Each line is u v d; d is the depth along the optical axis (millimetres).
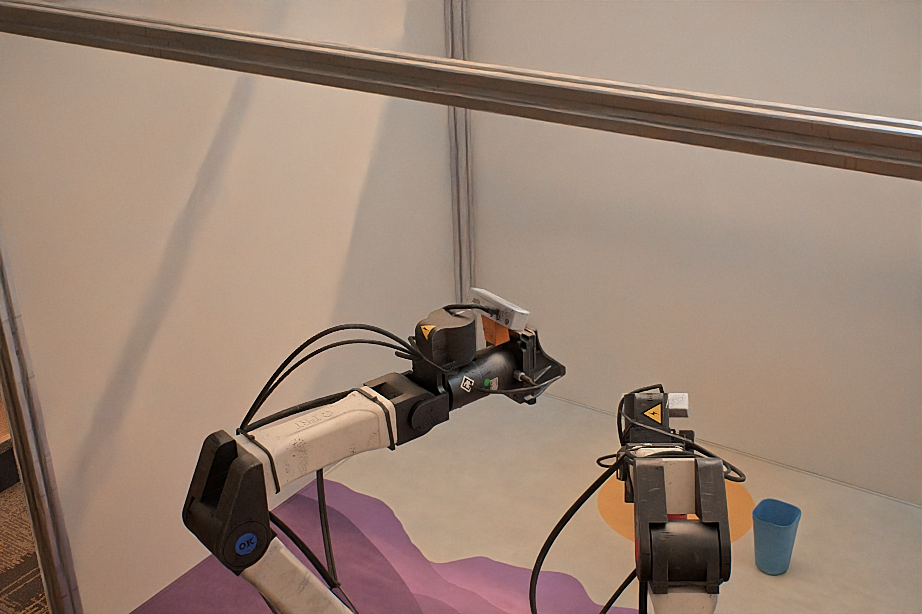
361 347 2145
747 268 2009
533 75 927
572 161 2127
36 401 1541
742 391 2104
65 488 1653
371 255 2109
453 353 1434
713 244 2028
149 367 1731
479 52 2154
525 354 1492
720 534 1213
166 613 1807
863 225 1867
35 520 1610
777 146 815
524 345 1491
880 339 1921
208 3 1672
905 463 1978
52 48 1481
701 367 2134
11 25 1242
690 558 1208
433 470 2130
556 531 1436
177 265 1732
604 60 2016
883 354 1928
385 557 1910
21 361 1515
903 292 1871
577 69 2052
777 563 1823
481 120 2207
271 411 1978
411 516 2008
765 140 820
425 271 2260
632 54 1983
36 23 1228
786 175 1908
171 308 1741
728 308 2058
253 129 1799
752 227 1976
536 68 2098
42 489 1581
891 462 1992
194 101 1690
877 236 1861
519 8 2073
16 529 3590
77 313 1602
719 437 2168
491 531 1963
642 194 2071
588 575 1853
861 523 1952
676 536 1215
